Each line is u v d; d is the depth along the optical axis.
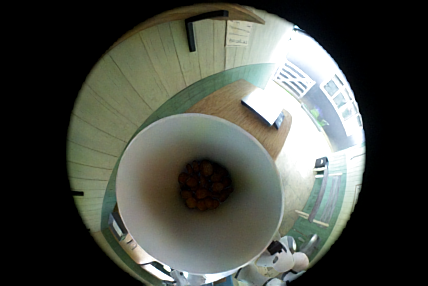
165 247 0.086
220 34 0.148
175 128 0.133
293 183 1.185
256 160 0.121
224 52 0.285
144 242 0.063
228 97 0.564
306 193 1.098
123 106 0.174
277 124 0.474
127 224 0.063
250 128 0.498
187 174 0.374
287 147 1.370
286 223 0.959
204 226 0.220
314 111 1.452
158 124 0.109
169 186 0.290
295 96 1.717
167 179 0.277
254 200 0.159
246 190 0.210
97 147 0.125
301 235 0.523
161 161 0.209
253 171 0.149
